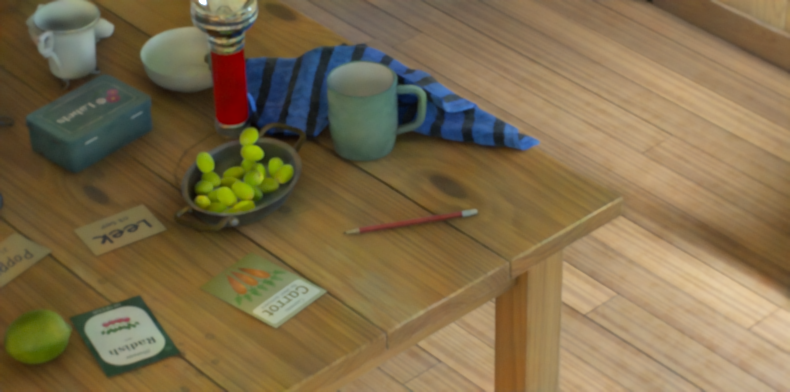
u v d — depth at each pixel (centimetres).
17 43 279.8
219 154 253.3
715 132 390.5
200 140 260.1
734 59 410.8
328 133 260.8
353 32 422.4
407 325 231.0
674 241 363.7
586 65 410.3
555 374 265.0
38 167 256.2
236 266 239.0
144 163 256.4
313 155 256.9
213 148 258.7
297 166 249.8
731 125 392.3
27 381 224.0
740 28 411.7
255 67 270.9
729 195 374.3
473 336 344.2
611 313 348.1
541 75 407.8
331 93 251.5
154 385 223.0
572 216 245.6
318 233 244.0
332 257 240.2
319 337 228.7
